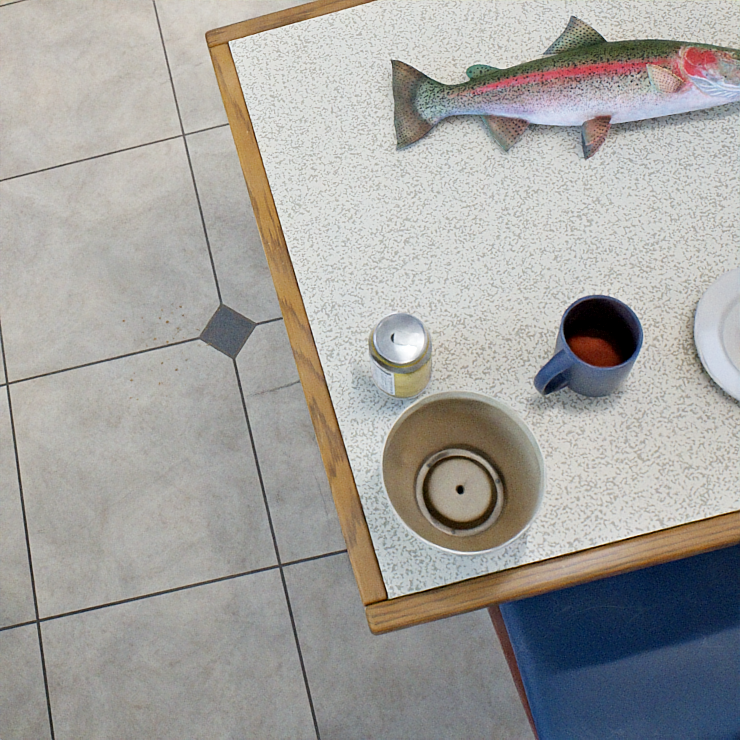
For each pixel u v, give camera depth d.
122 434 2.273
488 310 1.502
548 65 1.584
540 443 1.420
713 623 1.543
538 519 1.383
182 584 2.134
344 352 1.507
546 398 1.442
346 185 1.608
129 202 2.488
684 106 1.536
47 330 2.391
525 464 1.363
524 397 1.447
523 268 1.518
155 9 2.693
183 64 2.616
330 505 2.154
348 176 1.613
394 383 1.408
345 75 1.683
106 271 2.427
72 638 2.123
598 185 1.552
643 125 1.579
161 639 2.099
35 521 2.226
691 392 1.419
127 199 2.492
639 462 1.393
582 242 1.521
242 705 2.032
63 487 2.246
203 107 2.561
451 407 1.389
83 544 2.193
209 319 2.346
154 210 2.471
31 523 2.225
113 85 2.621
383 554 1.393
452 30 1.688
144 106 2.585
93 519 2.210
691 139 1.559
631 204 1.533
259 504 2.175
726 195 1.519
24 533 2.219
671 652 1.535
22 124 2.614
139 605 2.130
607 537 1.363
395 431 1.361
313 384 1.494
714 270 1.479
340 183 1.611
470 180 1.583
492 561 1.371
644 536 1.359
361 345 1.507
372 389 1.481
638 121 1.582
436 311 1.512
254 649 2.068
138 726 2.043
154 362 2.326
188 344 2.331
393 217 1.577
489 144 1.601
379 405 1.470
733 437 1.389
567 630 1.567
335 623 2.066
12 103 2.642
